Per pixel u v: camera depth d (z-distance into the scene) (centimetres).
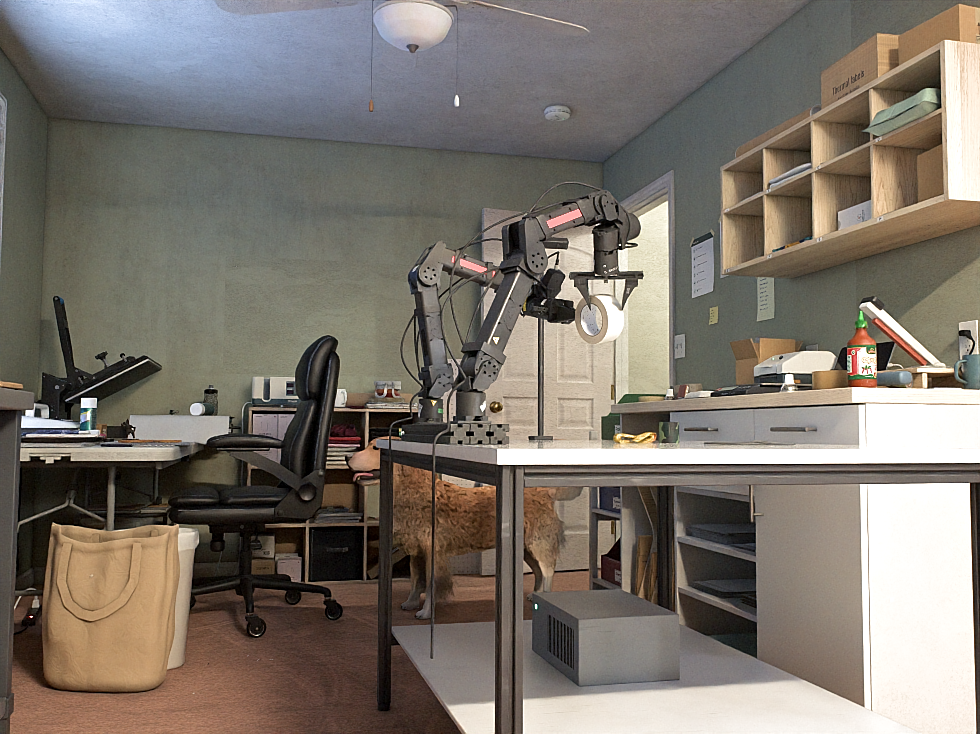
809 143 314.2
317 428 371.2
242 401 494.2
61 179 478.7
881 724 177.5
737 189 348.2
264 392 482.5
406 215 522.1
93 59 403.3
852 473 153.6
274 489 379.8
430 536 387.8
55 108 465.4
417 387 517.8
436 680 206.8
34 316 458.8
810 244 290.5
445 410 517.2
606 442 219.8
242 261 498.5
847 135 294.1
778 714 183.4
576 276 211.7
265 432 465.0
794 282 351.2
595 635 203.9
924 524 221.1
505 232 194.6
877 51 264.9
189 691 276.2
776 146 317.8
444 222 527.3
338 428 483.6
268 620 379.4
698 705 189.1
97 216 481.9
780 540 250.2
